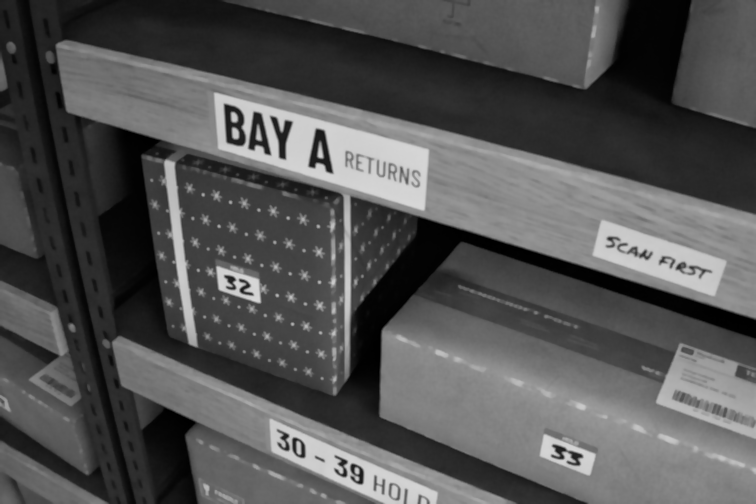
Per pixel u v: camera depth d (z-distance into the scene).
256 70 0.701
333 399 0.889
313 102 0.648
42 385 1.255
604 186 0.557
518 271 0.882
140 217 1.173
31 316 1.019
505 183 0.594
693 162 0.585
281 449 0.892
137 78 0.719
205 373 0.918
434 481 0.798
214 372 0.918
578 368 0.758
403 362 0.806
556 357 0.770
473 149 0.593
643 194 0.546
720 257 0.540
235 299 0.873
